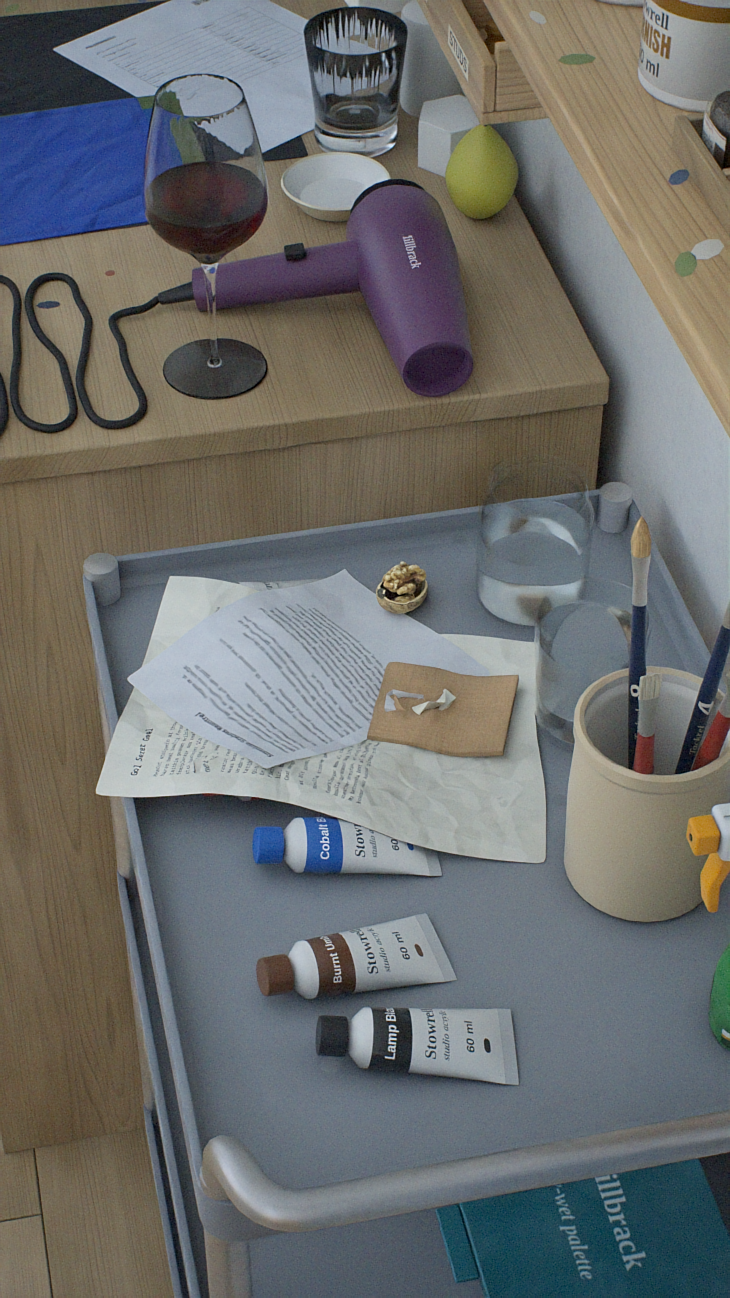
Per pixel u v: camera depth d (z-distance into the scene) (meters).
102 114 1.967
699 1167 1.574
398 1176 1.125
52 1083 2.118
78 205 1.855
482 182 1.791
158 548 1.703
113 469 1.643
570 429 1.712
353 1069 1.283
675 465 1.620
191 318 1.736
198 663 1.500
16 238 1.817
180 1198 1.565
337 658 1.517
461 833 1.416
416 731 1.478
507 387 1.667
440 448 1.697
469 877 1.393
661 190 1.110
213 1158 1.143
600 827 1.320
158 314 1.740
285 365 1.688
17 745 1.811
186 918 1.369
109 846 1.915
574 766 1.330
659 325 1.609
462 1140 1.247
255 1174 1.127
